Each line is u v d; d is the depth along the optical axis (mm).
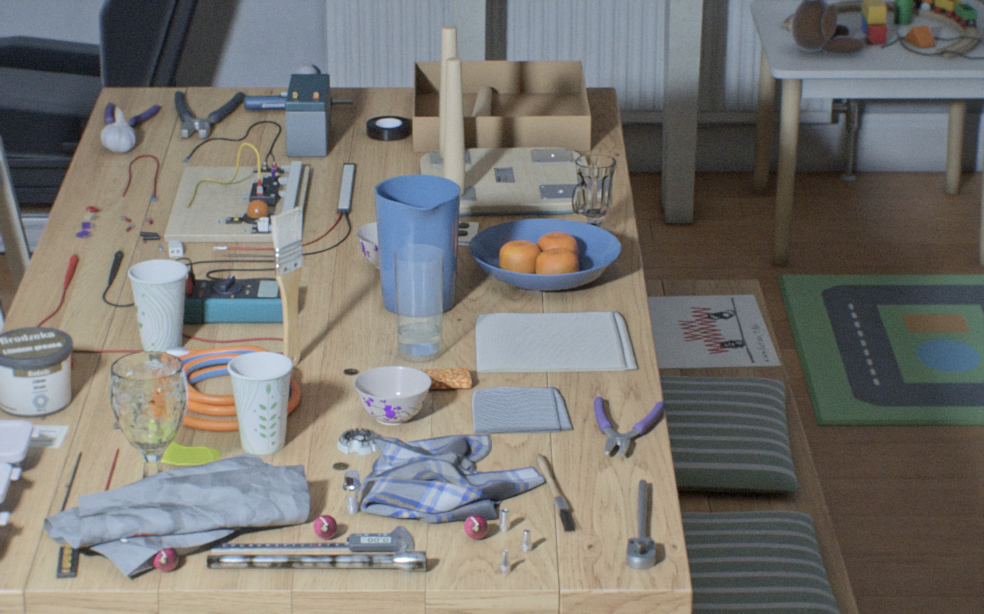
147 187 4129
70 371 3375
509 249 3750
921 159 6374
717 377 4094
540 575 2968
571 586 2944
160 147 4302
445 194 3673
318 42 6279
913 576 4516
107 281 3772
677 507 3121
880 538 4643
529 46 6179
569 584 2948
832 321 5517
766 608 3413
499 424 3319
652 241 5961
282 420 3246
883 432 5041
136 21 5607
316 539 3048
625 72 6200
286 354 3478
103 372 3481
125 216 4002
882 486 4830
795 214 6118
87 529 2967
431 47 6180
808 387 5224
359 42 6175
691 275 5774
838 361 5328
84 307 3684
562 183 4091
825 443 4997
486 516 3085
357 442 3256
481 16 5860
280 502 3060
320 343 3568
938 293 5656
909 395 5177
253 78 6314
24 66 6075
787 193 5752
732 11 6145
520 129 4265
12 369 3322
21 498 3145
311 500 3139
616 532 3063
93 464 3229
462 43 5885
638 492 3137
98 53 6077
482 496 3106
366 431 3286
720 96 6223
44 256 3862
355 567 2975
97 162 4236
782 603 3423
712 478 3789
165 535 3007
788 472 3802
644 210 6143
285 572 2975
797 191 6259
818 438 5017
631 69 6201
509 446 3273
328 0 6136
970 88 5674
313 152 4253
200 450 3261
